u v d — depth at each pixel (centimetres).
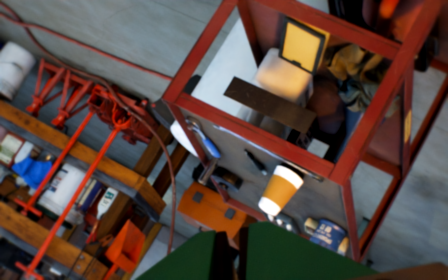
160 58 467.8
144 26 433.5
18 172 597.1
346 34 183.6
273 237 15.5
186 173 716.9
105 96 572.7
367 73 190.2
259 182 217.0
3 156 600.8
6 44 631.6
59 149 584.8
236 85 183.1
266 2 190.1
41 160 590.2
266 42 217.4
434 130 351.0
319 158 174.4
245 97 181.7
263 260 14.7
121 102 561.0
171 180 618.1
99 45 510.0
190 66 187.1
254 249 15.2
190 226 985.0
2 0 537.3
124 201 566.7
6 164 598.1
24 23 549.4
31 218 633.4
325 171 173.2
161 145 575.0
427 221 470.5
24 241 564.4
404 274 10.0
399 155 238.4
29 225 568.5
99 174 572.4
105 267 571.3
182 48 432.6
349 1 244.0
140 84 539.7
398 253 571.8
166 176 614.1
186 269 15.0
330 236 210.7
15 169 593.1
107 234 561.2
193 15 383.1
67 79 609.7
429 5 182.2
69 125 817.9
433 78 308.5
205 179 215.2
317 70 215.6
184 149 619.3
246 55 271.2
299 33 192.8
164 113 279.5
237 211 611.4
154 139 579.3
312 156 174.9
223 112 182.1
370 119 175.1
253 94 181.6
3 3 541.1
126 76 540.7
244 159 204.2
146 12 412.9
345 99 208.8
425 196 433.7
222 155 212.5
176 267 15.1
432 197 429.0
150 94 548.6
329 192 189.5
